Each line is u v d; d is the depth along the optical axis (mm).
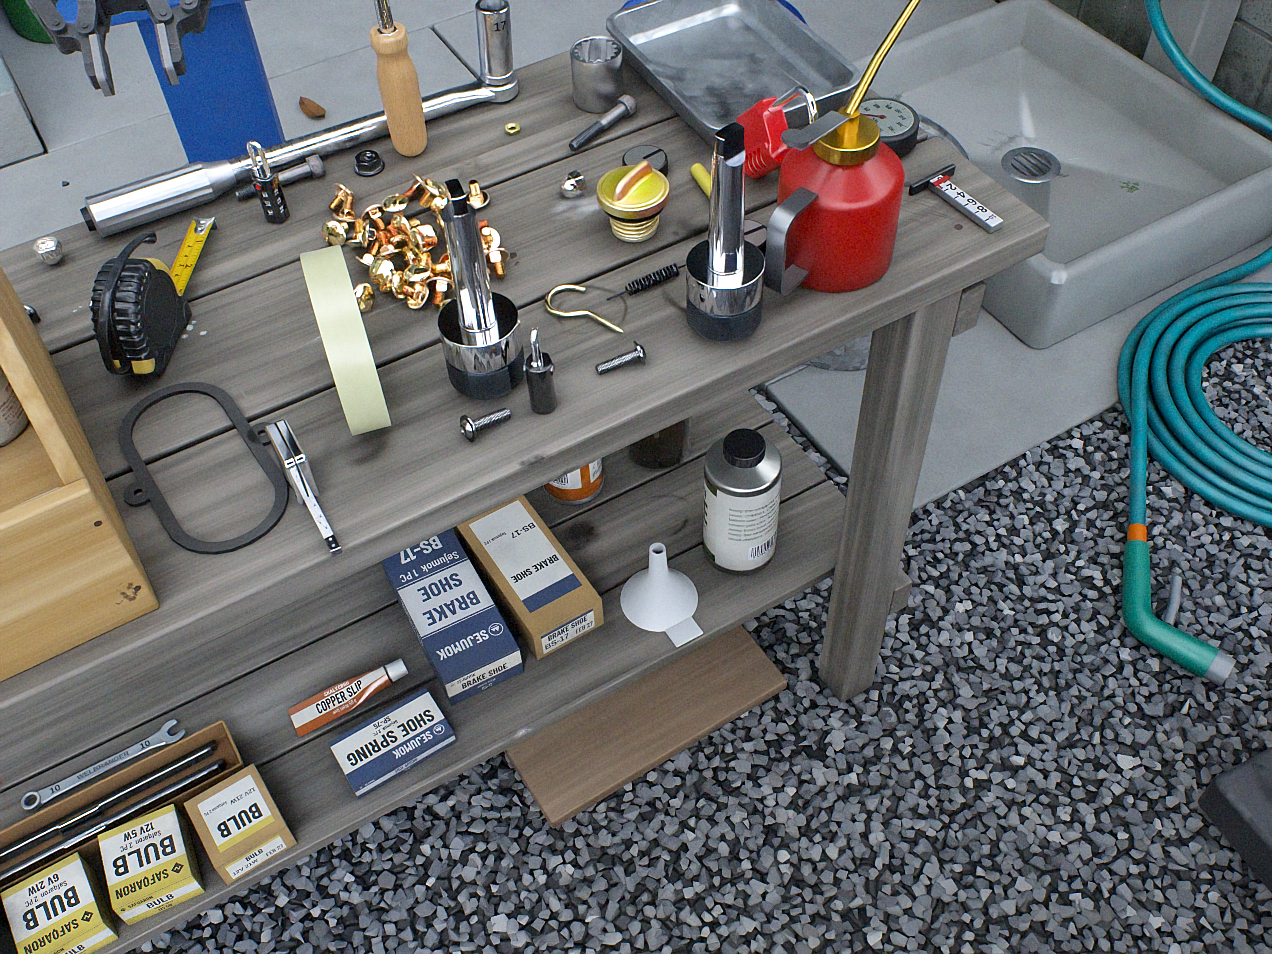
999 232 899
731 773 1309
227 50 1249
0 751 1133
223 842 1030
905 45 1934
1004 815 1274
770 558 1227
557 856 1259
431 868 1255
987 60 2044
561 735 1323
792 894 1229
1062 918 1206
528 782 1290
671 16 1076
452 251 729
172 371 840
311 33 2263
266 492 770
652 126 997
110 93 850
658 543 1152
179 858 1022
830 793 1291
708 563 1236
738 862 1253
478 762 1119
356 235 903
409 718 1115
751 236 887
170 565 737
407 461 781
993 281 1691
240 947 1212
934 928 1201
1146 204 1800
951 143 1578
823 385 1658
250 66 1269
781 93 1014
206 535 750
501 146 988
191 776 1099
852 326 859
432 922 1226
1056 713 1341
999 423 1603
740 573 1219
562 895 1234
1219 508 1508
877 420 1021
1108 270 1624
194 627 718
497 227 924
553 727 1330
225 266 907
